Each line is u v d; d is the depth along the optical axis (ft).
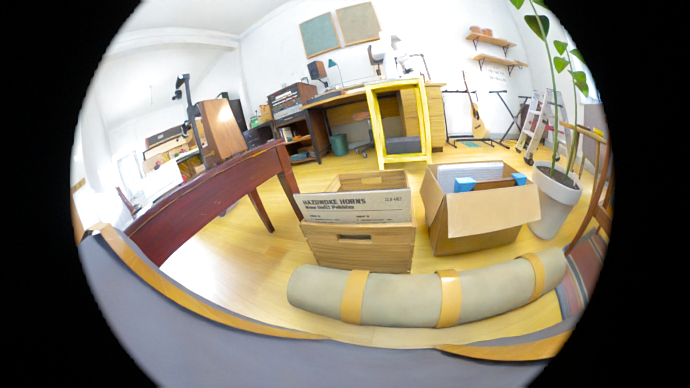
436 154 4.724
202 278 1.725
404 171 2.185
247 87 7.688
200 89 8.562
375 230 1.300
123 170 4.080
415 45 4.664
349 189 2.670
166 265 1.901
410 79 2.749
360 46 5.380
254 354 0.195
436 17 3.434
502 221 0.947
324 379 0.173
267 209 3.717
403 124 5.326
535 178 0.997
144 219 0.413
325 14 4.571
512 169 1.270
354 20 4.539
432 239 1.700
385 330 0.990
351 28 4.810
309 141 8.296
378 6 3.949
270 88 7.438
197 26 2.566
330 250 1.608
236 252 2.350
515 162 2.846
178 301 0.168
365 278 1.136
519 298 0.440
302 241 2.416
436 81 5.236
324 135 7.465
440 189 1.361
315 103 5.039
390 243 1.326
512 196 0.938
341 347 0.662
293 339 0.561
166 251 0.541
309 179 5.035
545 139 3.038
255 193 2.395
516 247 1.080
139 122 5.018
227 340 0.191
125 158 4.334
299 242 2.405
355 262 1.596
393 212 1.238
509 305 0.475
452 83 4.999
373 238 1.350
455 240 1.405
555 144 0.613
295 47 5.971
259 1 3.311
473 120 4.751
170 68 3.935
